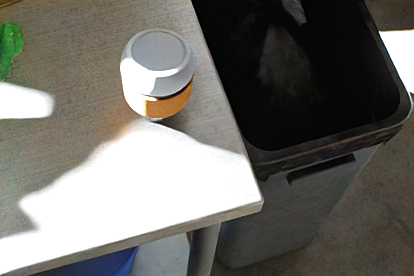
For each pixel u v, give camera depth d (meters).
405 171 2.044
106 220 1.001
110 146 1.044
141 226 1.001
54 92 1.071
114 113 1.064
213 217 1.018
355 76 1.467
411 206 2.005
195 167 1.038
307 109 1.416
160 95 0.964
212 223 1.039
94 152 1.039
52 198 1.009
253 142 1.432
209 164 1.041
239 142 1.057
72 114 1.059
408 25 2.232
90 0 1.135
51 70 1.085
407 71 2.169
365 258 1.941
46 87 1.074
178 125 1.062
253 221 1.565
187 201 1.018
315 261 1.931
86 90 1.075
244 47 1.423
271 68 1.393
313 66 1.420
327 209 1.675
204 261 1.310
